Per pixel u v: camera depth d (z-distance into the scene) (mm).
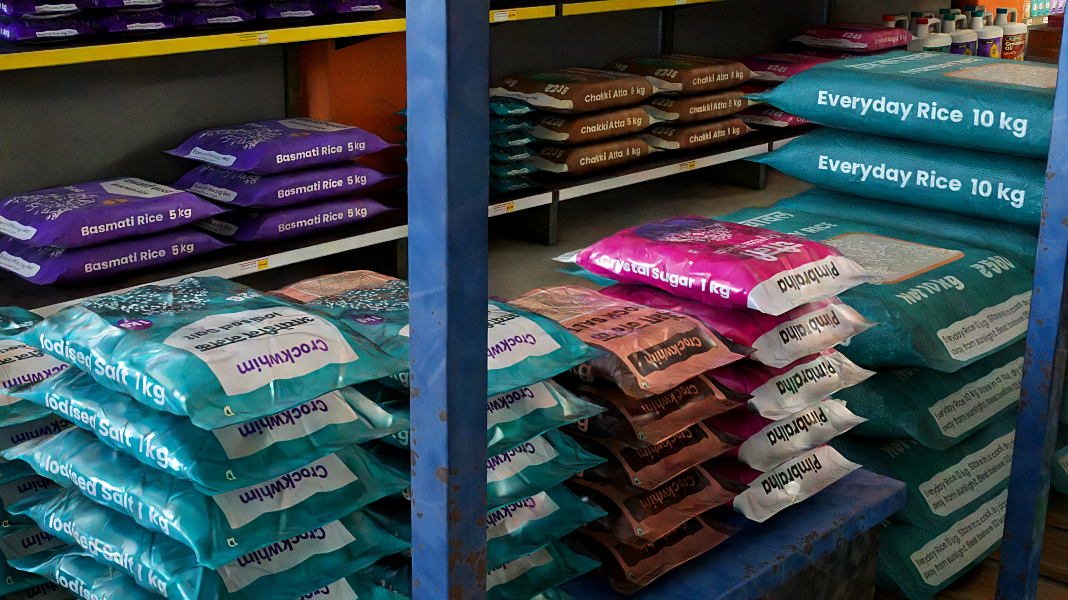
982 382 1699
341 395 848
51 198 2856
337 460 854
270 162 3040
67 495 885
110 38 2742
